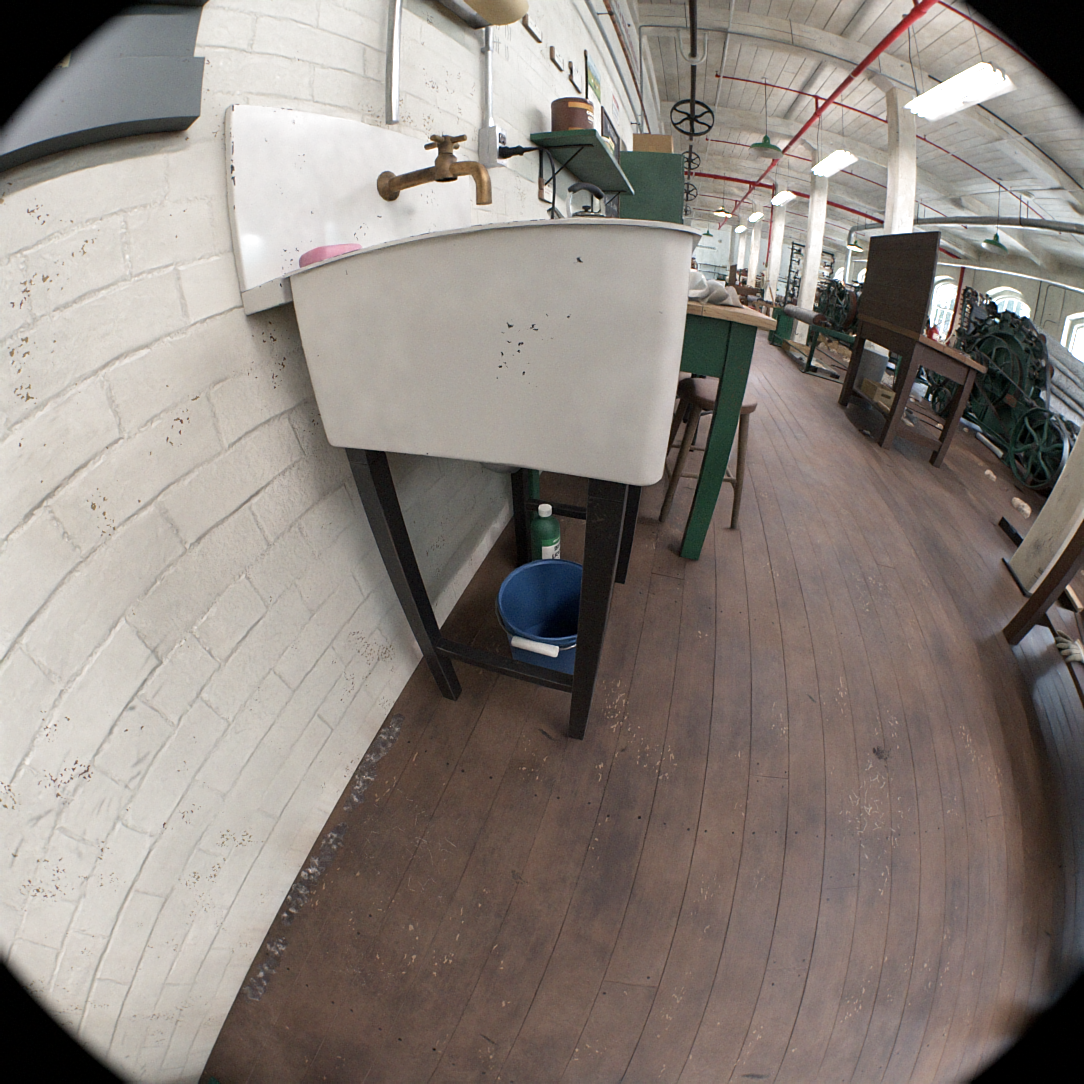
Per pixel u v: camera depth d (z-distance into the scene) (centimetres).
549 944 41.9
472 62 36.7
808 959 30.8
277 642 45.9
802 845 50.5
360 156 31.3
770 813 57.4
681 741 72.7
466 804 63.2
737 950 36.7
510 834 58.8
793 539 124.0
